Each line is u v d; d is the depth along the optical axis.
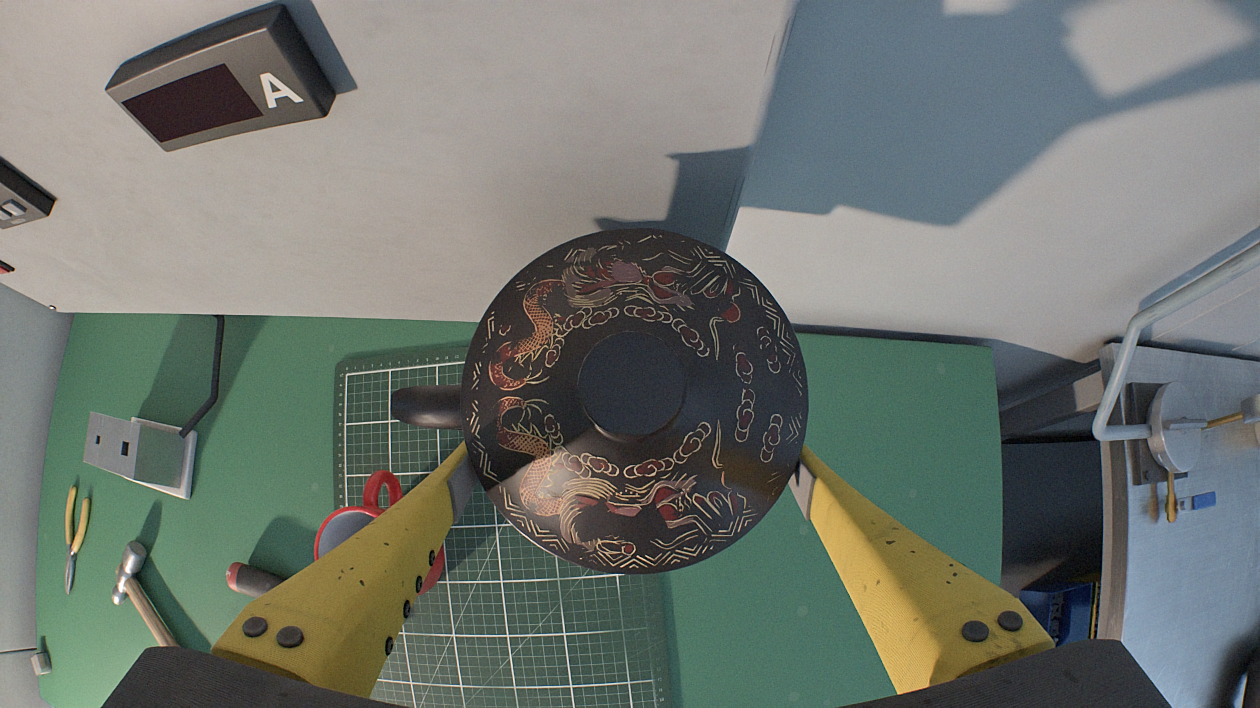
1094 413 0.857
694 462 0.115
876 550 0.086
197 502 0.451
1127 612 0.352
